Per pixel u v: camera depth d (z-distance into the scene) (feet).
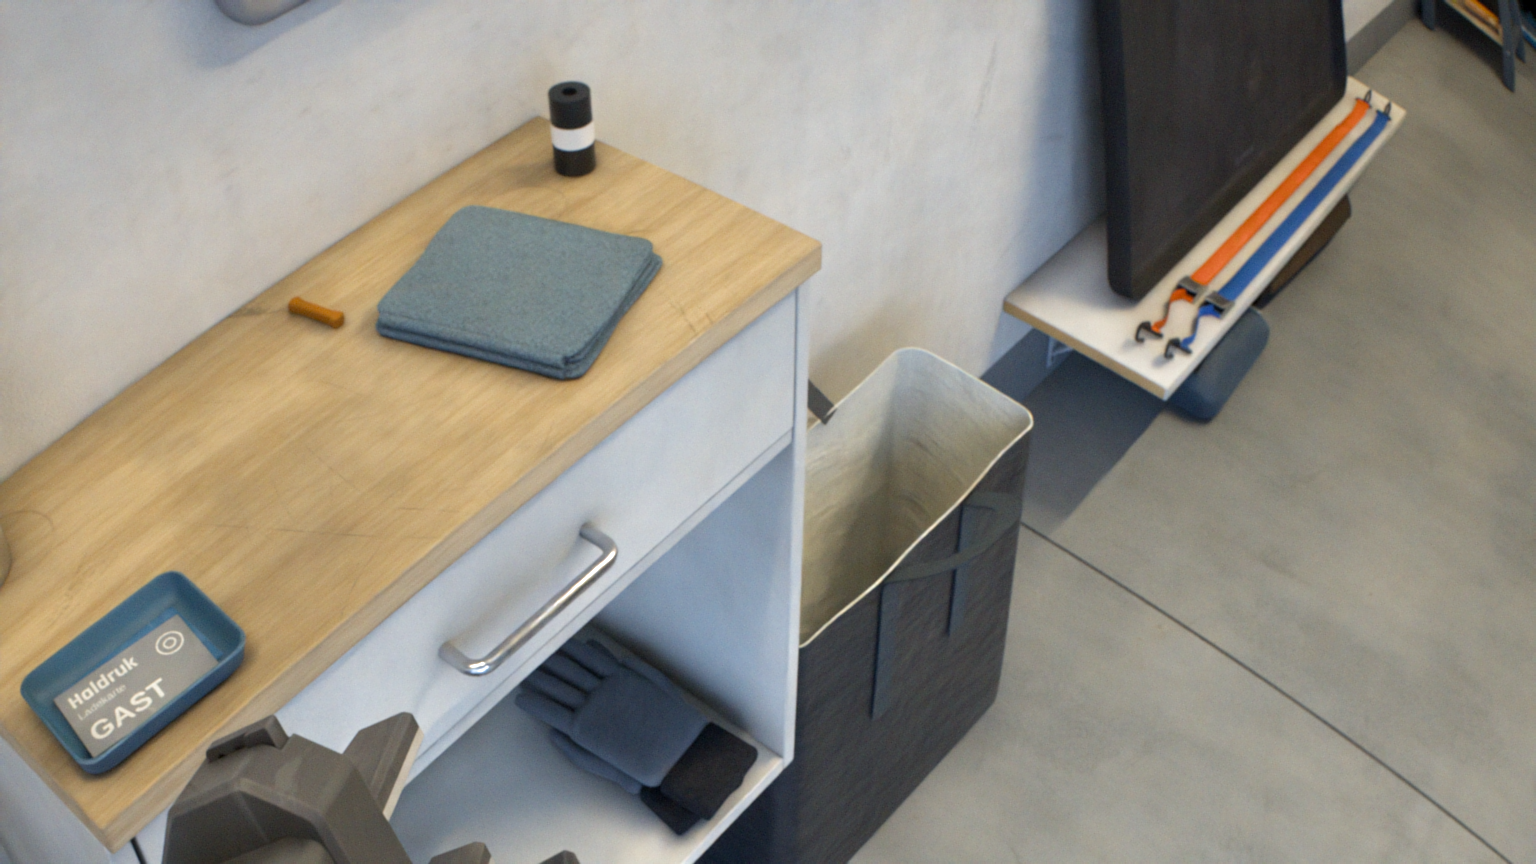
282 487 3.075
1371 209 8.093
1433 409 6.991
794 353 3.629
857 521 5.770
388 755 1.421
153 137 3.032
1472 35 10.183
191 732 2.731
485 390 3.185
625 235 3.380
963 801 5.862
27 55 2.688
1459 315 7.473
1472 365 7.206
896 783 5.661
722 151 4.492
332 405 3.208
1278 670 6.087
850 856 5.705
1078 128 6.198
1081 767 5.900
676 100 4.213
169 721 2.728
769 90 4.499
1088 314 6.345
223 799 1.234
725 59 4.270
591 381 3.171
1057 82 5.848
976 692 5.829
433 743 3.327
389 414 3.171
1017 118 5.746
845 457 5.451
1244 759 5.848
